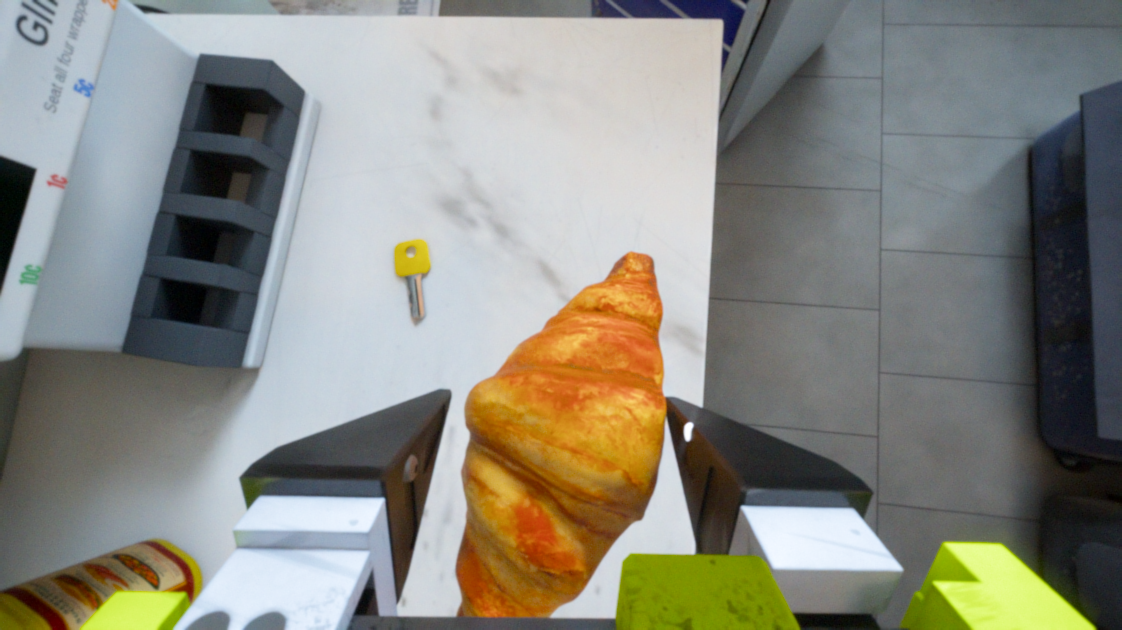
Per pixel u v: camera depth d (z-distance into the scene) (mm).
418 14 1325
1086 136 900
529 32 297
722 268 1163
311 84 308
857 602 79
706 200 274
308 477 84
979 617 70
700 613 62
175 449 286
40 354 302
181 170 261
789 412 1107
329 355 284
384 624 71
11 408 298
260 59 265
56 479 290
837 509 89
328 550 79
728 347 1138
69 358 300
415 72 302
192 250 271
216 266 252
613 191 280
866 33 1202
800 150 1181
